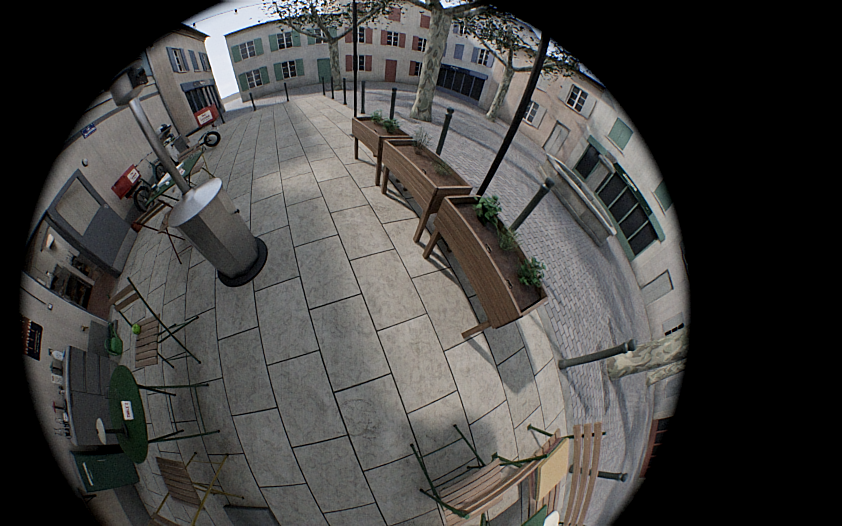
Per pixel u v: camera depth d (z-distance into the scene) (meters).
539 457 0.365
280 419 1.129
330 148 2.246
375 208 1.737
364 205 1.753
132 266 1.662
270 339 1.316
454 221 0.972
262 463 1.004
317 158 2.132
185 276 1.522
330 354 1.284
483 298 0.955
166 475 0.518
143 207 2.014
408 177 1.213
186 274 1.530
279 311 1.387
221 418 1.103
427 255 1.486
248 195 1.894
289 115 3.268
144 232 1.913
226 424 1.089
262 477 0.961
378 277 1.473
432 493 0.913
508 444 0.992
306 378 1.228
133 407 0.461
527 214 1.183
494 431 1.050
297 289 1.445
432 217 1.708
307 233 1.630
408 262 1.520
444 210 1.015
